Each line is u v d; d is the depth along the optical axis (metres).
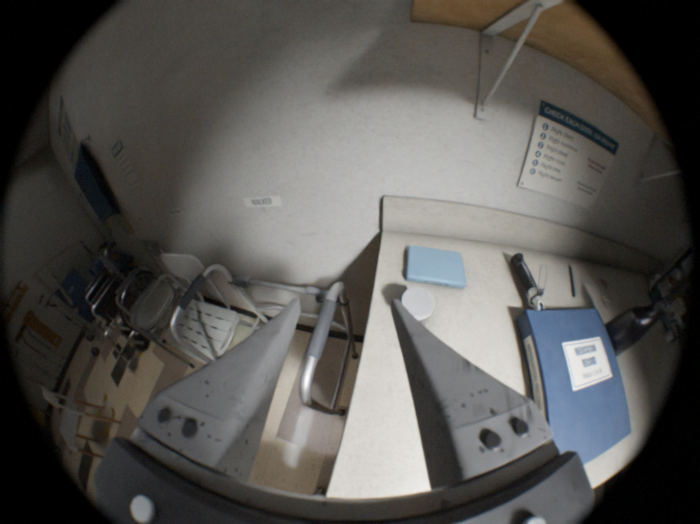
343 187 0.454
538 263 0.358
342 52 0.222
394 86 0.258
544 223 0.328
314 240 0.614
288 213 0.553
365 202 0.471
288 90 0.294
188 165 0.473
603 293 0.237
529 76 0.144
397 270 0.399
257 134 0.380
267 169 0.453
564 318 0.213
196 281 0.560
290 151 0.406
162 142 0.406
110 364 0.942
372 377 0.257
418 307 0.276
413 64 0.216
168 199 0.618
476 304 0.316
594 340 0.158
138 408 0.730
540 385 0.165
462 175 0.351
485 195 0.364
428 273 0.362
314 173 0.440
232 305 1.345
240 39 0.195
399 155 0.363
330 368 1.071
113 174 0.549
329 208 0.510
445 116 0.274
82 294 1.102
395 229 0.485
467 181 0.357
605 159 0.144
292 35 0.198
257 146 0.405
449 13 0.100
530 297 0.279
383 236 0.483
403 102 0.278
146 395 0.831
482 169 0.325
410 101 0.273
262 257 0.754
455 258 0.381
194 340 0.777
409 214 0.442
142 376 0.941
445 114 0.271
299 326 1.236
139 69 0.183
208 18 0.134
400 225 0.472
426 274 0.360
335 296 0.481
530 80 0.149
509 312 0.289
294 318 0.087
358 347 1.153
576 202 0.257
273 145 0.399
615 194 0.172
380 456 0.173
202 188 0.541
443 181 0.376
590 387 0.112
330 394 0.957
